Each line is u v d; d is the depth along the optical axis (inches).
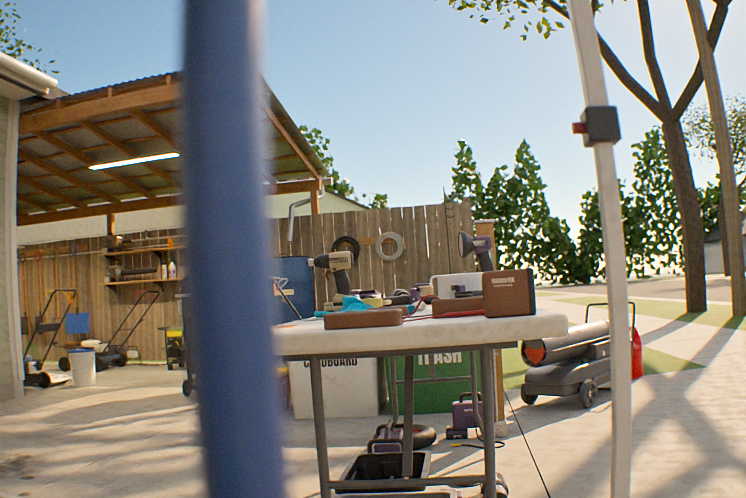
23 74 189.63
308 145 287.58
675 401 134.49
